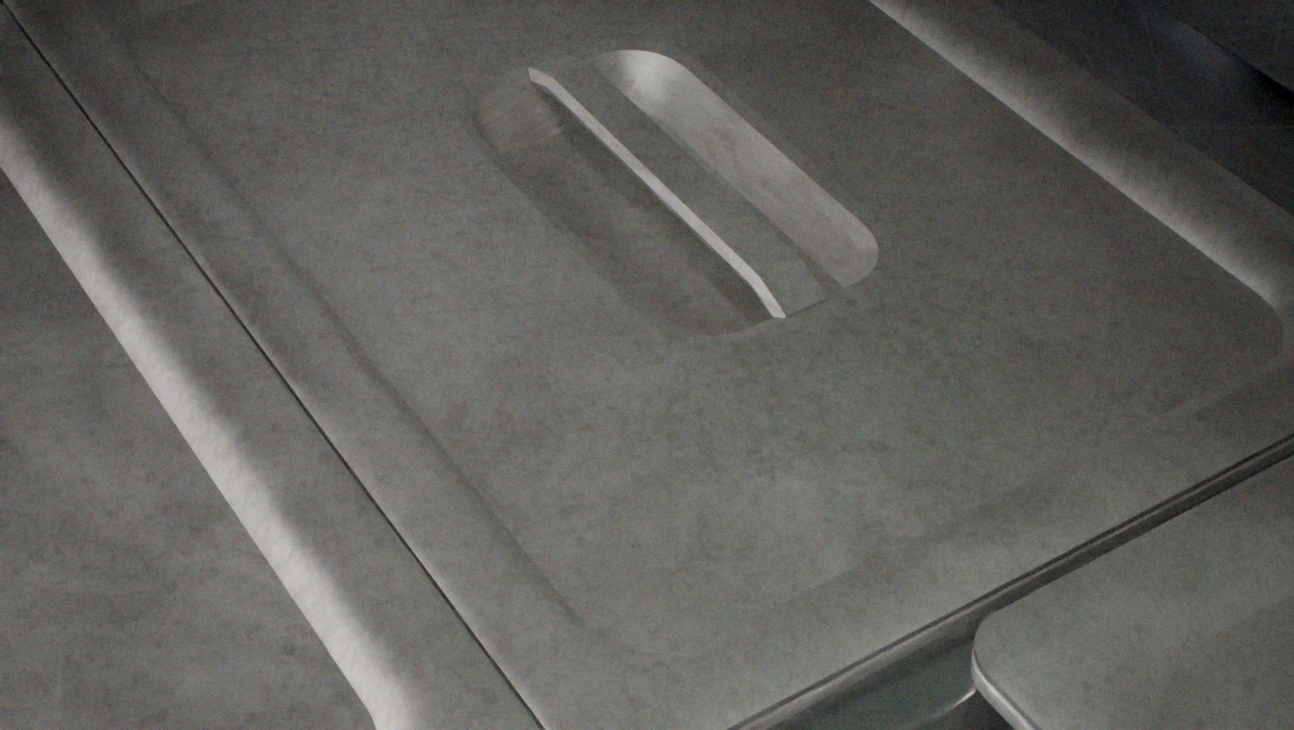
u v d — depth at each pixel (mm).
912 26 595
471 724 382
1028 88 565
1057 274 511
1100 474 445
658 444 455
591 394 467
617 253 539
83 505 430
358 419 445
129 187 503
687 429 459
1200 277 513
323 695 395
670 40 584
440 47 574
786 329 489
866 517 441
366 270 496
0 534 422
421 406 460
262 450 435
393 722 387
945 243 518
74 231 492
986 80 574
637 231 546
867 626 407
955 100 568
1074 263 515
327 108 547
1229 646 419
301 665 400
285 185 520
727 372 475
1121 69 585
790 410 466
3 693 390
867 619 409
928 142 552
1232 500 441
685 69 576
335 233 506
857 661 402
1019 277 509
